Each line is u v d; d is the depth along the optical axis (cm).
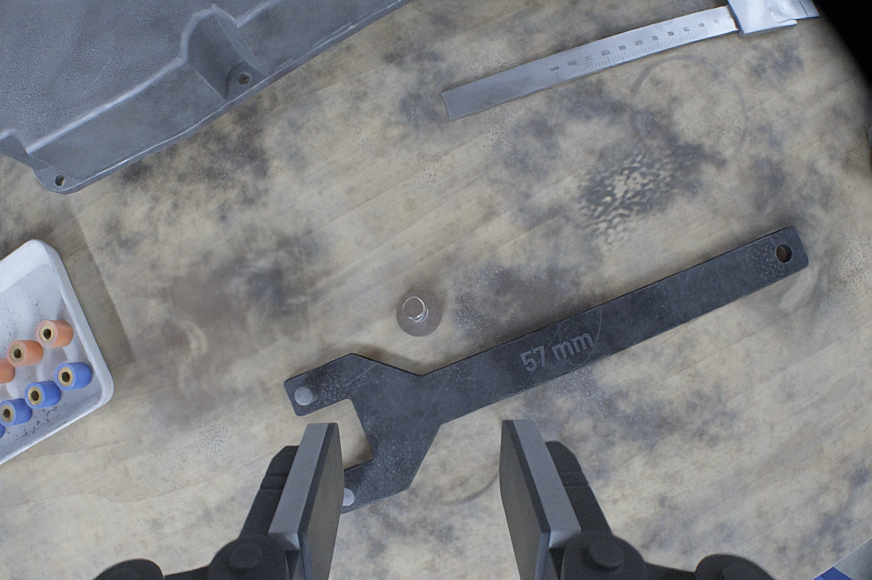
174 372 27.3
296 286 26.4
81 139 22.1
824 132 22.7
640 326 23.9
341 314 26.2
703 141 23.6
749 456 23.9
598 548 6.9
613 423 24.7
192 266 27.1
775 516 23.8
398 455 25.6
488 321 25.3
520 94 24.3
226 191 26.7
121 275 27.6
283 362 26.6
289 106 26.1
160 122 23.2
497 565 25.7
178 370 27.3
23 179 28.2
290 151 26.2
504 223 25.0
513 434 10.2
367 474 25.8
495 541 25.7
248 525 8.7
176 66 20.3
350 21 23.1
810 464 23.5
